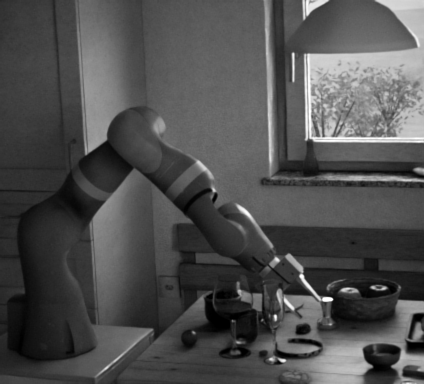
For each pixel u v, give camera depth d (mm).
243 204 4065
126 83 3889
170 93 4058
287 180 3966
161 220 4169
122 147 3064
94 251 3647
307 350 3020
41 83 3566
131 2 3920
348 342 3070
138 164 3079
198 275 4133
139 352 3418
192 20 3979
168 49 4026
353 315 3246
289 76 3979
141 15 4017
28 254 3227
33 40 3543
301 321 3265
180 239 4124
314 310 3363
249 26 3925
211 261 4146
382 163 4026
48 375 3166
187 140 4076
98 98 3654
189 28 3988
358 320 3245
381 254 3919
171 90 4055
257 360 2960
